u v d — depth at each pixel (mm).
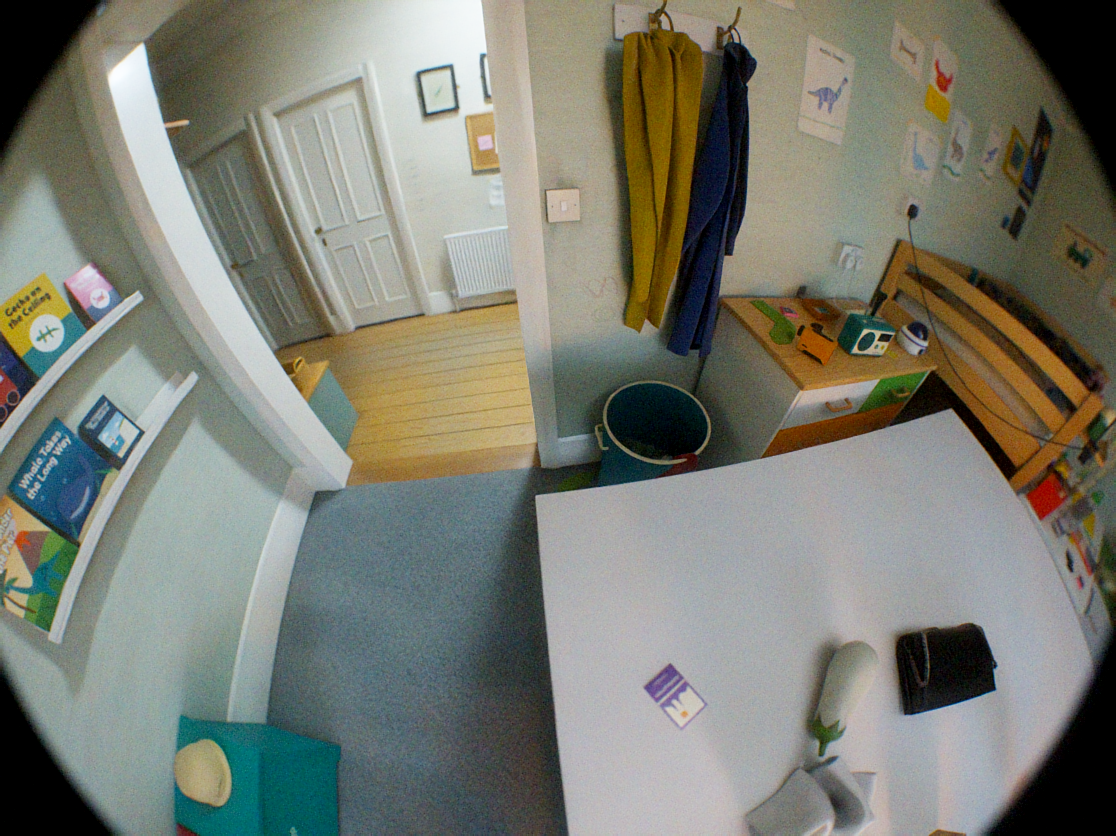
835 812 130
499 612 1090
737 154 538
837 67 404
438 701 850
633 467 991
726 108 484
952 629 232
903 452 545
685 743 282
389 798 573
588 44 452
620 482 1104
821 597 385
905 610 319
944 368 702
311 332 2694
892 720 206
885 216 728
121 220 394
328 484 1455
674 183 632
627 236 816
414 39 1204
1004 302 645
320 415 1485
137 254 492
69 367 303
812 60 411
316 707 772
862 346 688
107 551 365
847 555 421
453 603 1116
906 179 606
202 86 875
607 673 366
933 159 515
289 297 2384
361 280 2444
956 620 261
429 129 1688
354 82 1334
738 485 558
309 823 361
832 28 322
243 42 797
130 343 521
